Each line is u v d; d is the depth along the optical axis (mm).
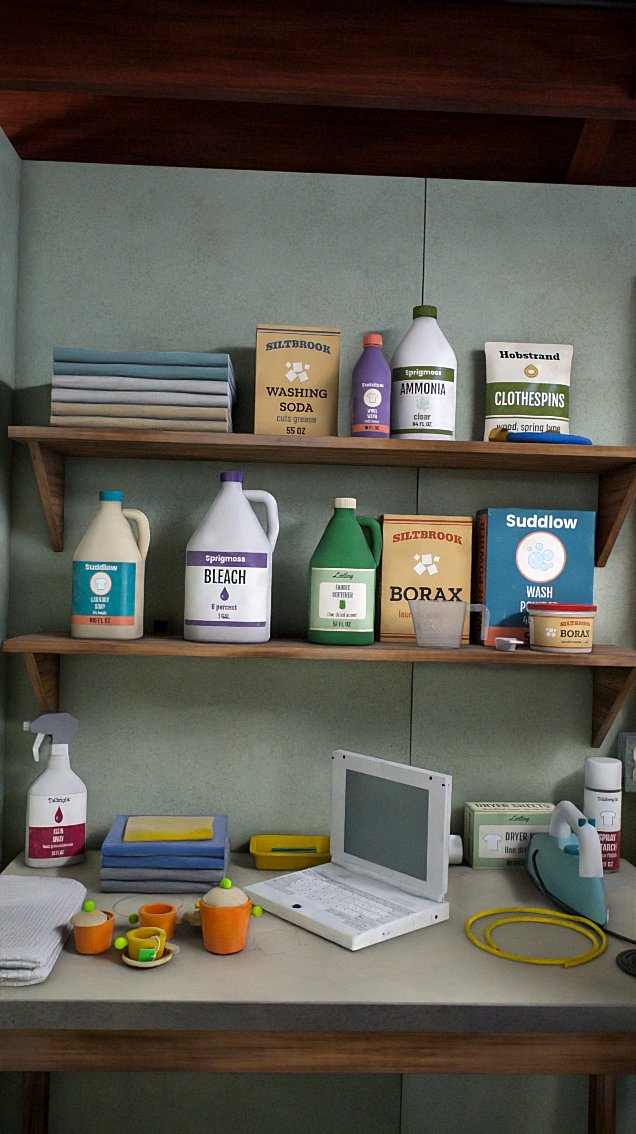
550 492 1820
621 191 1826
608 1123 1743
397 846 1527
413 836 1501
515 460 1654
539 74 1519
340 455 1651
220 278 1794
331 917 1395
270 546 1647
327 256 1803
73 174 1783
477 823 1721
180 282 1791
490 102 1517
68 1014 1152
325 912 1415
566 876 1534
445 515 1812
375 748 1806
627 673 1644
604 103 1524
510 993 1209
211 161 1903
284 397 1681
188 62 1496
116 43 1491
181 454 1699
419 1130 1809
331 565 1610
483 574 1717
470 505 1814
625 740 1782
